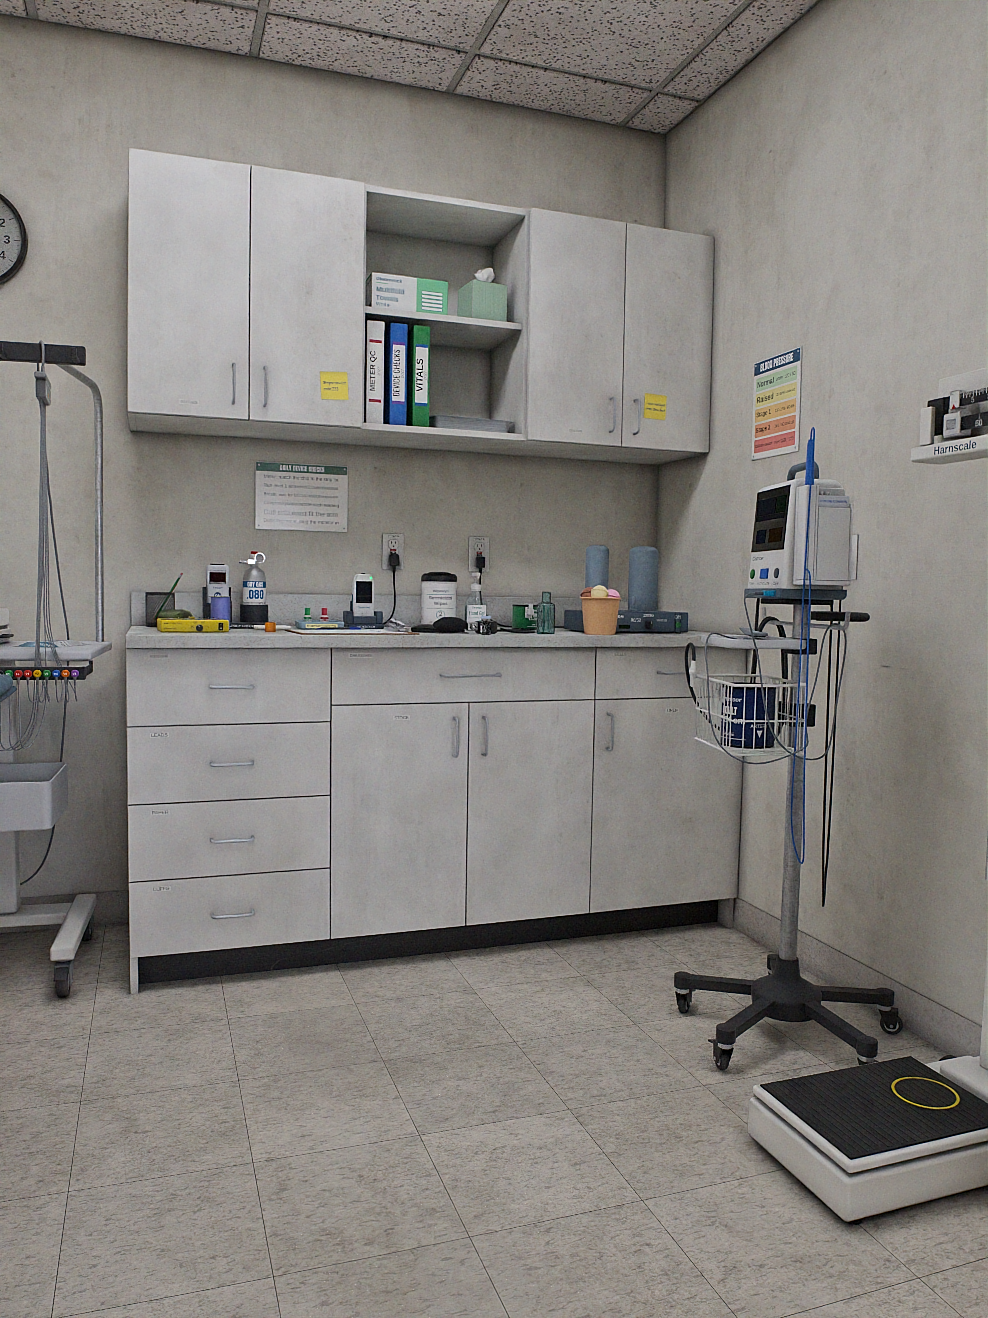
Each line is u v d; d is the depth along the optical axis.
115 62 2.734
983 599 2.055
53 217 2.712
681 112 3.137
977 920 2.072
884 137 2.315
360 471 3.049
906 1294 1.385
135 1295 1.360
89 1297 1.352
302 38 2.742
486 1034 2.217
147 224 2.490
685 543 3.223
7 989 2.401
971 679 2.087
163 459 2.856
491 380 3.148
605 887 2.786
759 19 2.607
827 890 2.545
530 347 2.856
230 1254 1.454
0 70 2.640
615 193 3.266
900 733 2.291
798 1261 1.457
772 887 2.775
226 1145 1.746
